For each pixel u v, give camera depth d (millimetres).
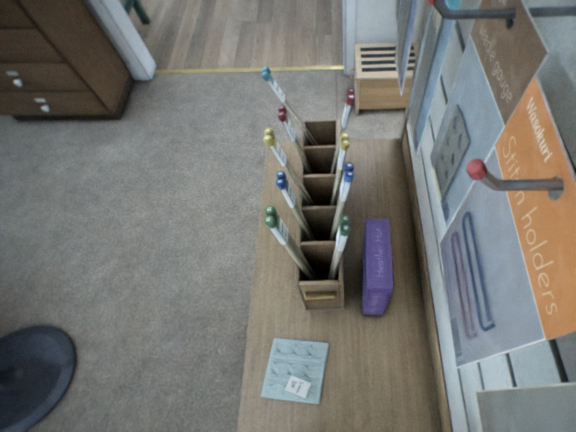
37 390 1422
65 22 1793
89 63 1942
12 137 2131
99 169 2009
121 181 1966
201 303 1620
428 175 665
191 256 1736
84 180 1972
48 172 2001
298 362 668
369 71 1927
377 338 692
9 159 2049
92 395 1440
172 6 2783
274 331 702
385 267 565
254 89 2316
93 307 1618
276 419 626
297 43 2546
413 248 786
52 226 1830
